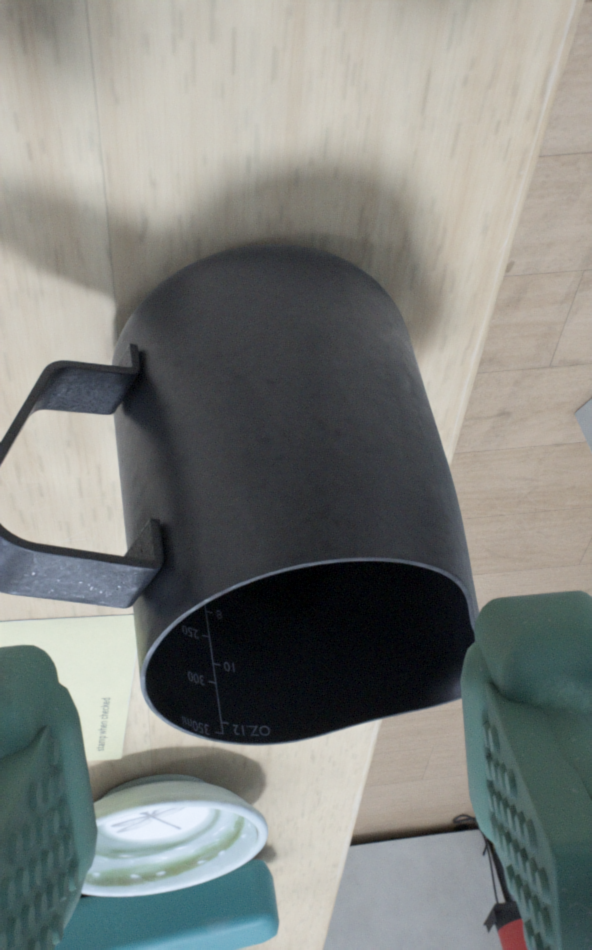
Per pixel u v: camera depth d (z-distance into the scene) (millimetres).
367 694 248
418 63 226
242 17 212
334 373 221
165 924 529
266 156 237
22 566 195
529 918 117
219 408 216
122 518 328
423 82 230
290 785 501
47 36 210
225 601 266
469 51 226
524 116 240
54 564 196
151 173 236
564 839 101
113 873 500
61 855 128
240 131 231
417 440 221
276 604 269
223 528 200
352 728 466
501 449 1802
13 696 126
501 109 238
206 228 249
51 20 207
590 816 104
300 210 249
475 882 2980
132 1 207
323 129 234
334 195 248
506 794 122
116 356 254
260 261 240
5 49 210
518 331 1589
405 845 3029
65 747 132
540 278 1514
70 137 226
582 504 1966
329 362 222
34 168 230
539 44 228
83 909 538
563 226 1449
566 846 101
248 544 196
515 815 116
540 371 1666
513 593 2173
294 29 216
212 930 526
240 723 244
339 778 504
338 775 501
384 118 235
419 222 258
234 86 223
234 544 197
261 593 271
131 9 208
